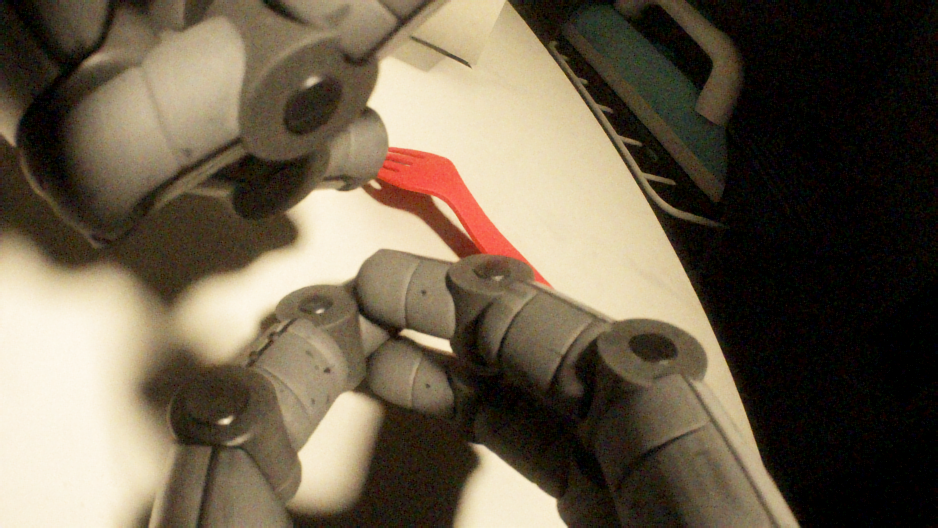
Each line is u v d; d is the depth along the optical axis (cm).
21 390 7.2
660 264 22.3
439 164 16.6
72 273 10.1
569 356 6.3
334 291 9.5
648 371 5.4
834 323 103.0
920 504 103.5
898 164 78.6
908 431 68.3
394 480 11.3
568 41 47.7
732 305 144.1
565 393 6.3
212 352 11.3
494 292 7.5
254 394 6.2
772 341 126.3
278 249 14.3
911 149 73.1
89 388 8.7
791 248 40.9
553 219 20.8
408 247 16.5
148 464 8.5
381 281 8.5
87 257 10.7
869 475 143.5
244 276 13.2
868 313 90.7
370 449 11.6
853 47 69.0
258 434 5.6
